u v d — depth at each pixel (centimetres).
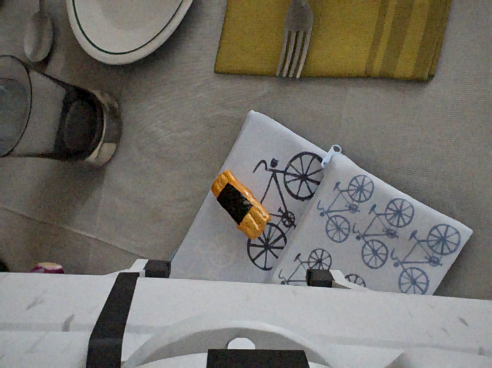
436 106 33.2
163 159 47.1
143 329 13.2
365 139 35.8
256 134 40.0
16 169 60.5
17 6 63.6
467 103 32.2
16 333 13.1
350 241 34.1
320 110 38.1
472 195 31.5
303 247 36.0
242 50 42.5
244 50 42.4
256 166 39.7
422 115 33.7
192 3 47.0
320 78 38.4
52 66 58.6
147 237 47.2
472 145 31.8
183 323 10.9
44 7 58.5
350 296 16.1
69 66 56.8
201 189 44.0
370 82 36.0
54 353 12.1
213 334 10.5
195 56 46.1
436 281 30.7
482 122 31.6
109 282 15.9
